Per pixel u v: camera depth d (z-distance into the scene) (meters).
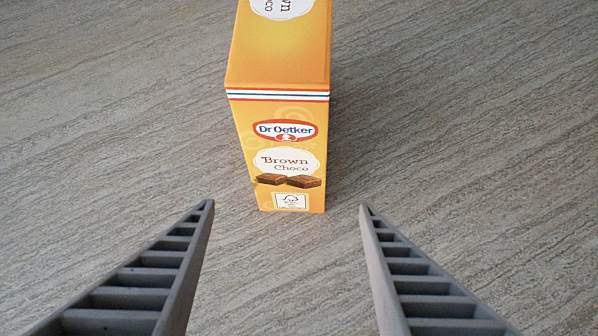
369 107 0.455
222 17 0.530
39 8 0.552
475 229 0.386
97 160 0.439
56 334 0.110
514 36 0.494
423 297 0.121
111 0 0.553
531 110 0.444
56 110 0.472
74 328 0.112
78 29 0.531
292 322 0.355
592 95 0.450
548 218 0.388
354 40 0.502
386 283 0.126
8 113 0.473
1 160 0.444
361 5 0.529
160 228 0.400
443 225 0.389
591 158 0.415
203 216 0.160
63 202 0.418
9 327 0.364
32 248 0.396
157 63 0.498
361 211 0.171
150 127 0.456
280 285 0.370
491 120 0.441
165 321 0.109
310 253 0.382
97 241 0.397
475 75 0.469
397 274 0.139
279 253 0.384
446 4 0.523
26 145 0.452
